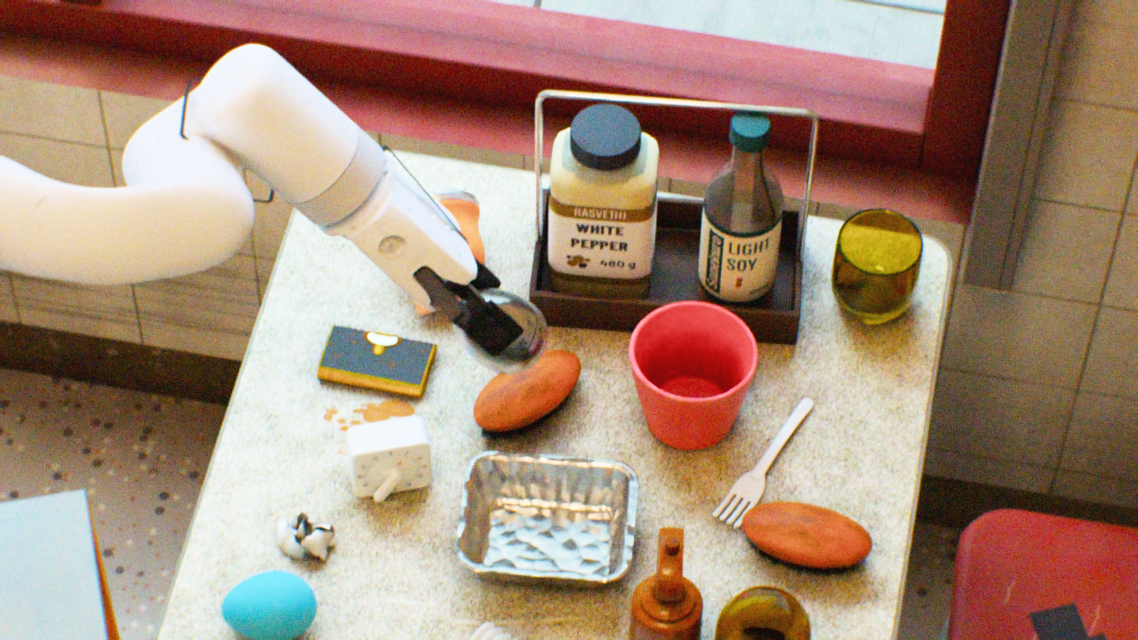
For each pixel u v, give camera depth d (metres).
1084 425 3.135
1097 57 2.675
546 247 2.631
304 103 2.045
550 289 2.602
